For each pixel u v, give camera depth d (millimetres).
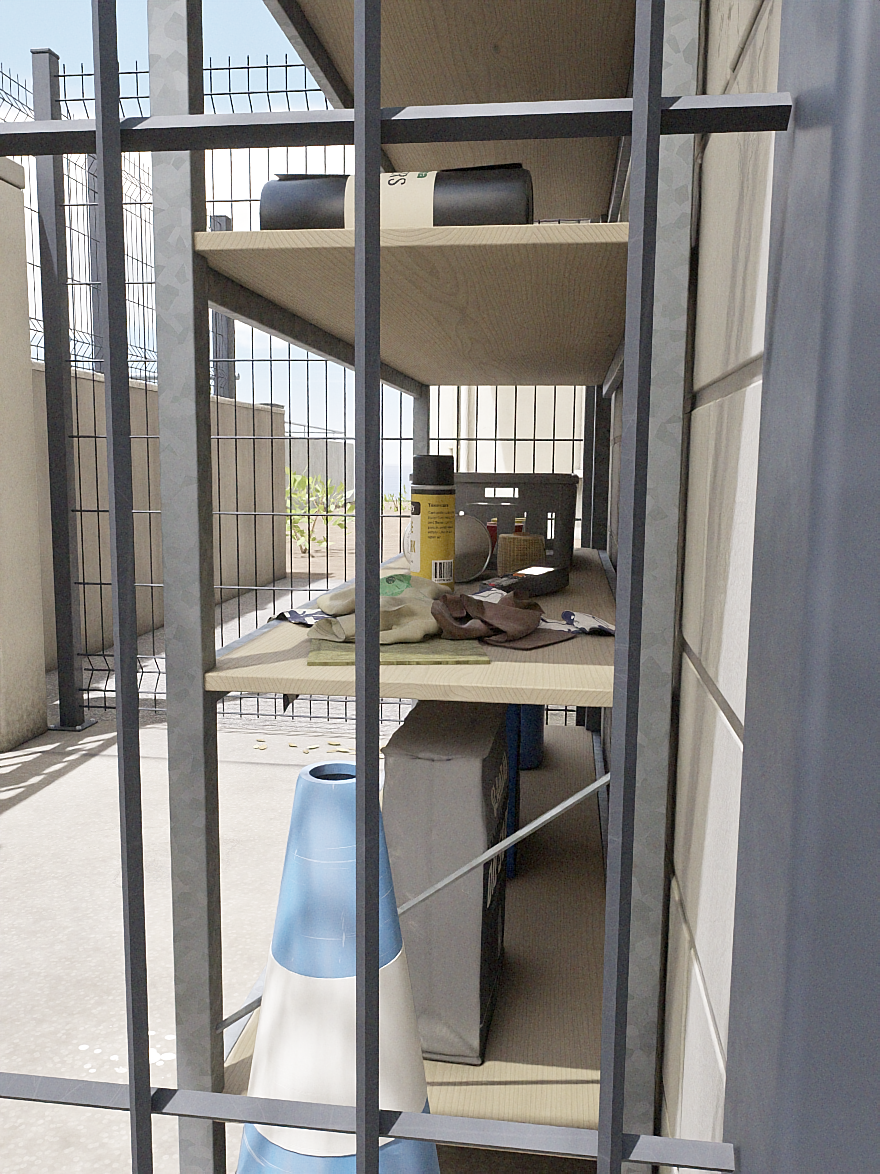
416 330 1265
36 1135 1054
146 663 3519
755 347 513
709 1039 603
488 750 946
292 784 2210
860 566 145
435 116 170
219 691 928
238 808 2053
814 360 147
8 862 1767
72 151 182
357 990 191
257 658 913
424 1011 965
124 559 185
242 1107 202
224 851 1826
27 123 183
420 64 1284
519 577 1344
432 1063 968
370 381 174
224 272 889
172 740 854
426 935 950
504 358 1591
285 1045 502
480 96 1393
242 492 5303
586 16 1141
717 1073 570
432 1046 967
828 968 153
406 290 973
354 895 500
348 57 1264
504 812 1091
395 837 946
